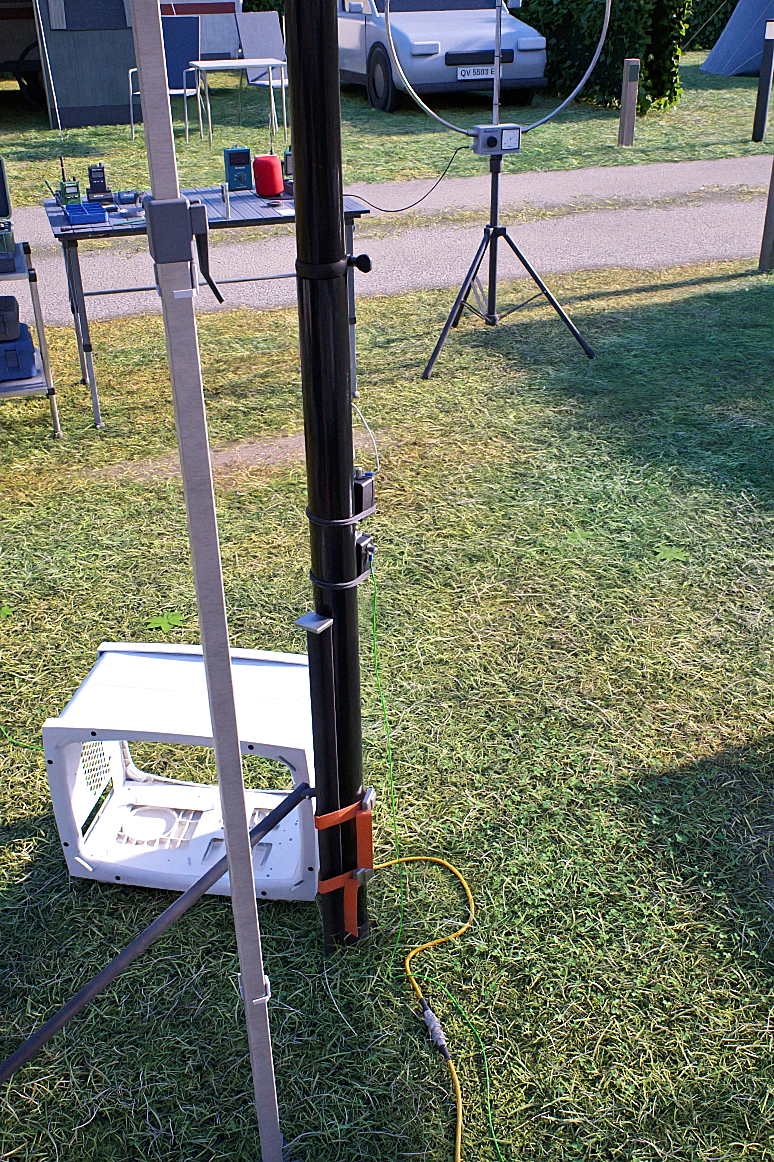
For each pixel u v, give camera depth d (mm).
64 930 2033
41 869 2148
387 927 2005
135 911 2072
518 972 1935
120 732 1934
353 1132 1664
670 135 10799
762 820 2265
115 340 5205
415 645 2860
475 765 2425
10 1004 1891
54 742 1967
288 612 2985
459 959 1945
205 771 2427
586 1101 1708
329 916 1931
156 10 891
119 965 1684
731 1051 1790
